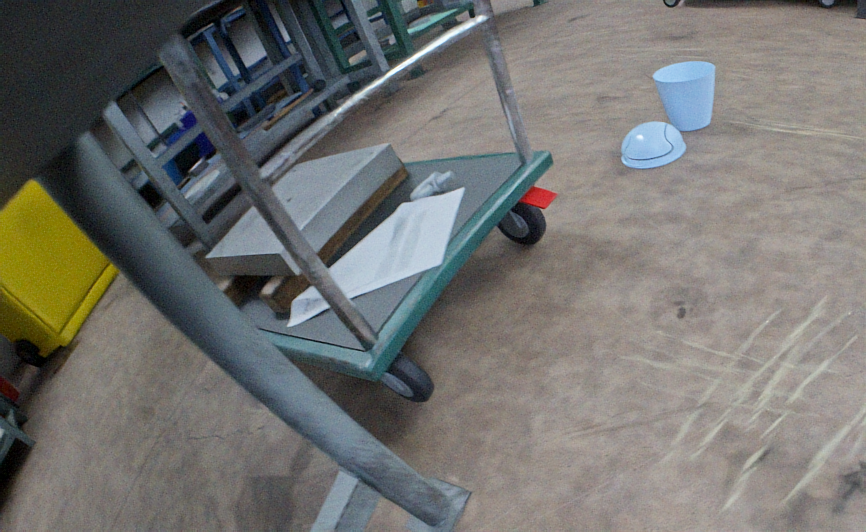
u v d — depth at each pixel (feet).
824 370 2.202
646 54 4.535
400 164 2.147
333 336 1.661
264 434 2.051
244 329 0.844
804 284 2.483
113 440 2.025
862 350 2.260
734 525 1.840
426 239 1.960
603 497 1.895
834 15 5.267
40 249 2.206
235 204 3.991
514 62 4.923
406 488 1.568
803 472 1.950
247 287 1.898
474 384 2.192
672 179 3.035
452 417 2.094
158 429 2.080
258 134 3.953
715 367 2.215
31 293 2.152
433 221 2.039
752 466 1.965
